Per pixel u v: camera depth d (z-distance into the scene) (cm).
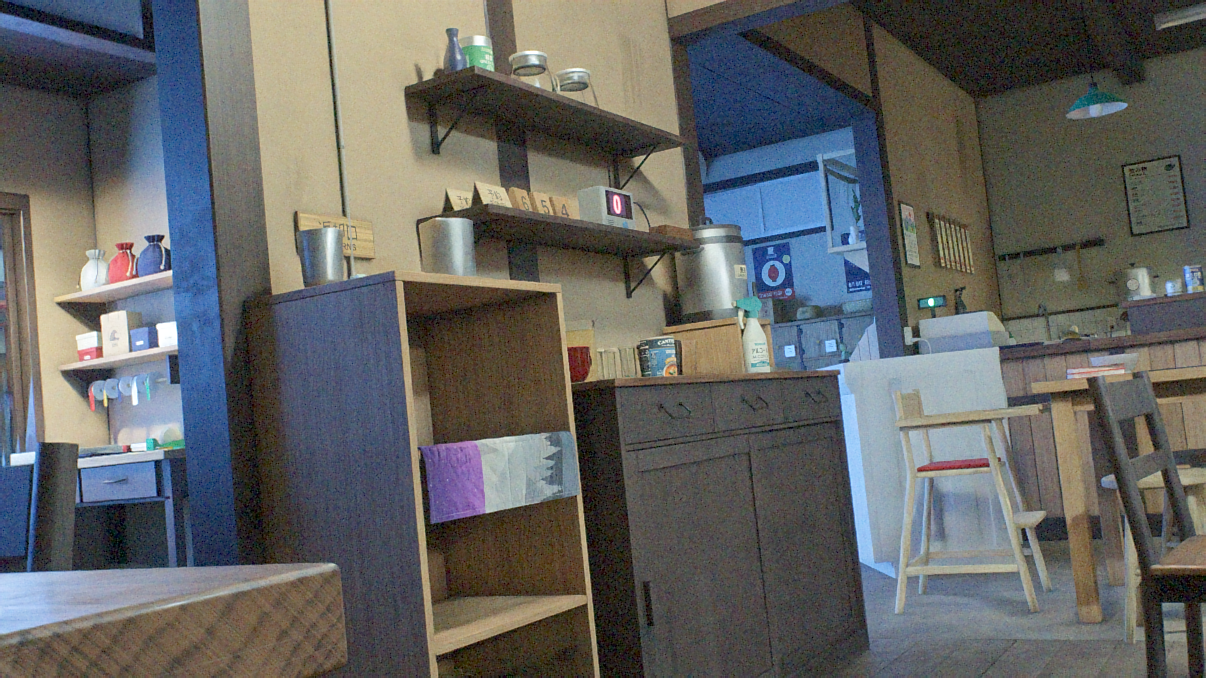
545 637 232.7
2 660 25.7
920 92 643.2
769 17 364.9
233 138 212.1
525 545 235.5
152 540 505.2
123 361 491.8
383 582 191.5
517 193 266.2
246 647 31.5
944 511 462.6
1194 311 491.1
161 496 426.2
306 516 200.7
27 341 494.2
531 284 224.8
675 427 251.1
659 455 243.7
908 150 606.9
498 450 207.7
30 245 499.4
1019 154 744.5
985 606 383.1
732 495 272.5
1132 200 708.7
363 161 242.4
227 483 203.3
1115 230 714.6
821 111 753.1
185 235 209.7
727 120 751.5
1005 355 529.8
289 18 229.1
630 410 235.4
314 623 33.7
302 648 33.2
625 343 326.9
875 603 409.4
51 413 498.3
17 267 498.5
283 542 203.5
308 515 200.5
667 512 244.5
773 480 297.9
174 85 211.7
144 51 441.6
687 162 375.1
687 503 252.7
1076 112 549.3
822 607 315.4
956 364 467.1
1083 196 724.4
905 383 466.0
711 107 715.3
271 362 205.5
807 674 295.4
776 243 830.3
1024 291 742.0
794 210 827.7
